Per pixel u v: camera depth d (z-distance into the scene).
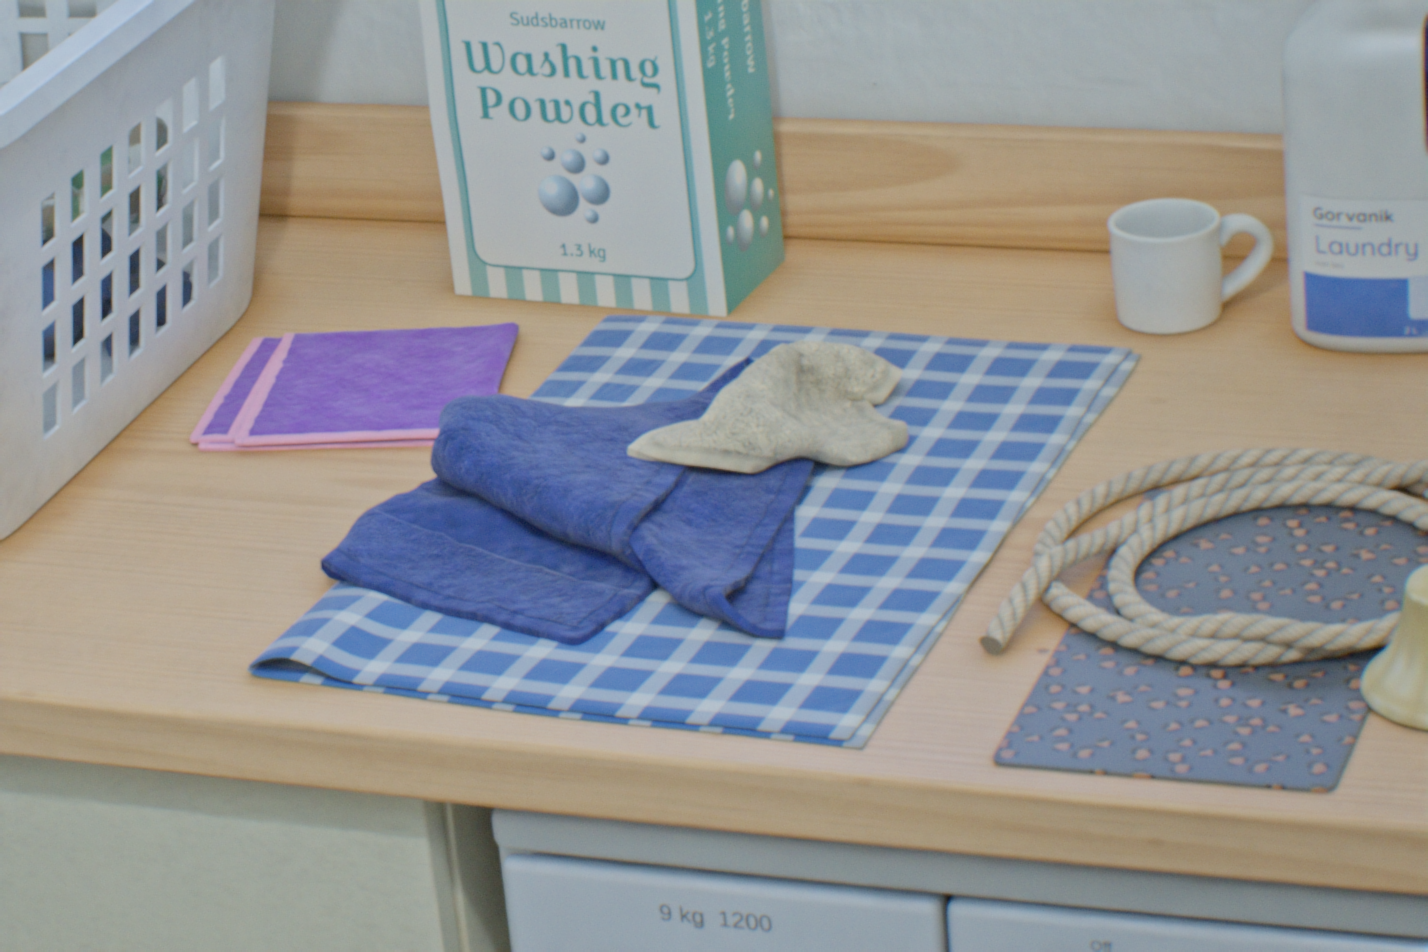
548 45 2.323
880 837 1.840
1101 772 1.803
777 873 1.897
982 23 2.351
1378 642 1.856
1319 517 2.003
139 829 2.036
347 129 2.525
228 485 2.207
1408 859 1.735
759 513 2.064
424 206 2.524
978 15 2.350
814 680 1.914
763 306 2.343
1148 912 1.833
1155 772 1.795
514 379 2.291
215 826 2.016
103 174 2.314
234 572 2.107
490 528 2.079
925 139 2.371
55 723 2.007
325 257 2.497
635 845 1.922
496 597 2.025
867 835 1.842
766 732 1.878
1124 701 1.859
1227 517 2.017
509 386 2.283
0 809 2.068
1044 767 1.814
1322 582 1.940
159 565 2.126
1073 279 2.323
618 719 1.907
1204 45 2.301
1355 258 2.156
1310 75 2.131
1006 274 2.342
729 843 1.901
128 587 2.106
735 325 2.313
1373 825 1.737
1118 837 1.790
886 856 1.869
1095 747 1.823
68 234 2.173
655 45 2.290
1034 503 2.064
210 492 2.202
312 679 1.983
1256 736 1.812
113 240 2.234
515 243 2.383
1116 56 2.325
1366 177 2.137
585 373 2.281
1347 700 1.831
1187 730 1.826
